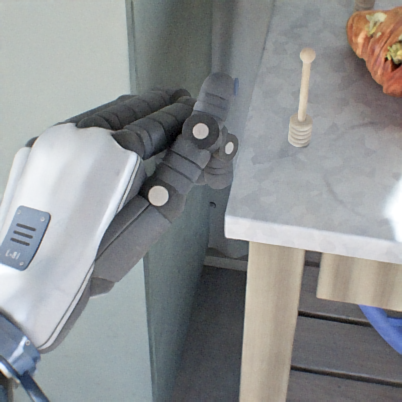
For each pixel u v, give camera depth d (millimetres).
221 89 669
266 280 983
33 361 655
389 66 938
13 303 644
